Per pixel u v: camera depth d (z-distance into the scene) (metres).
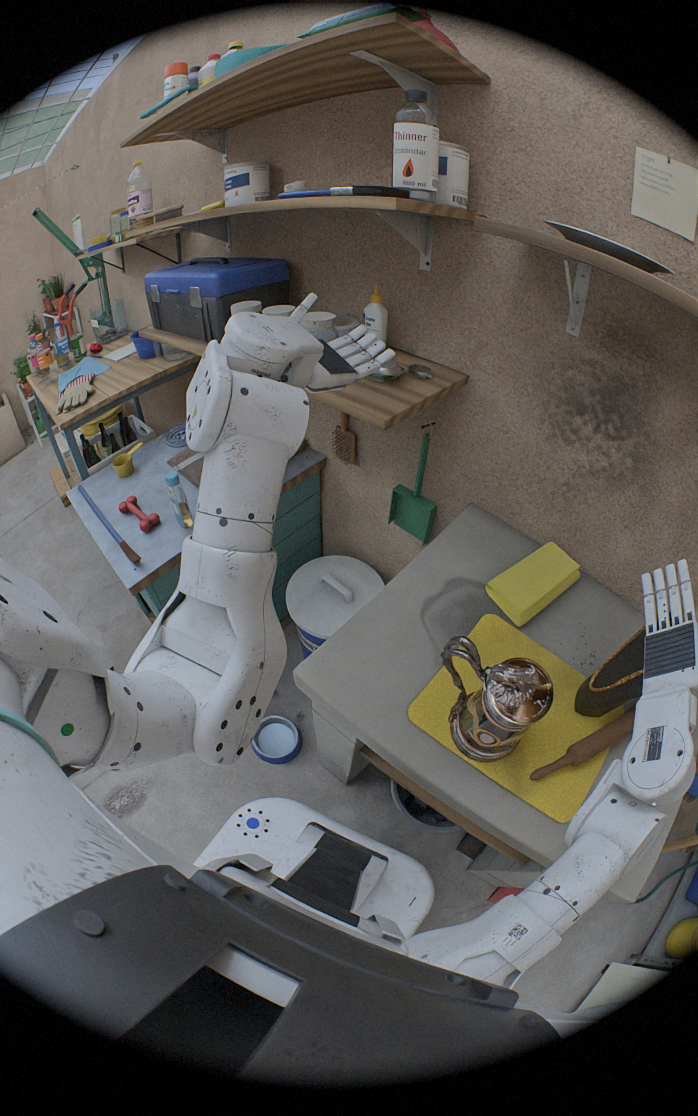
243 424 0.338
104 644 1.458
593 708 0.505
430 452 0.902
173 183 0.854
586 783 0.458
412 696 0.592
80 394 1.088
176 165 0.788
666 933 0.456
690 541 0.522
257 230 0.814
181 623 0.379
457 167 0.378
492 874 0.756
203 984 0.127
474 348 0.672
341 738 0.792
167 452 1.200
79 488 1.073
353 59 0.239
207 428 0.323
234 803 1.087
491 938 0.200
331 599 1.178
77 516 1.966
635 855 0.207
